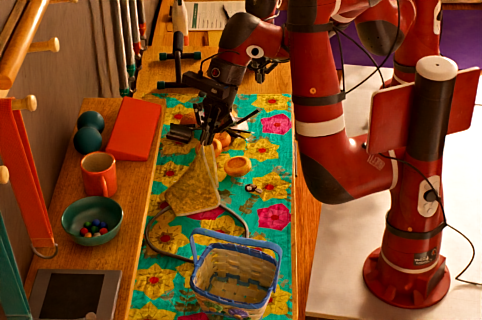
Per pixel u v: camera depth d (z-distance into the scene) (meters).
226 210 2.264
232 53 2.142
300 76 1.801
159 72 2.812
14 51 1.381
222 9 3.296
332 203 1.891
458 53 4.491
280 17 4.823
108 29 2.380
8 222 1.493
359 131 2.550
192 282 1.909
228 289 2.036
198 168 2.226
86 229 1.679
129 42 2.391
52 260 1.640
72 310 1.521
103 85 2.319
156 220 2.245
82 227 1.698
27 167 1.382
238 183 2.359
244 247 1.989
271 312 1.990
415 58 2.542
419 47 2.528
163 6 3.331
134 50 2.547
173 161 2.440
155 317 1.984
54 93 1.798
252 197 2.312
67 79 1.911
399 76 2.601
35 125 1.657
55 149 1.812
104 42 2.325
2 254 1.261
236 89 2.190
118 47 2.257
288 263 2.114
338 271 2.100
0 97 1.385
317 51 1.771
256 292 2.027
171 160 2.444
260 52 2.153
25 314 1.346
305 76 1.793
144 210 1.749
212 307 1.914
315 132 1.822
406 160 1.855
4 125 1.325
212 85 2.086
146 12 3.089
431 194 1.861
